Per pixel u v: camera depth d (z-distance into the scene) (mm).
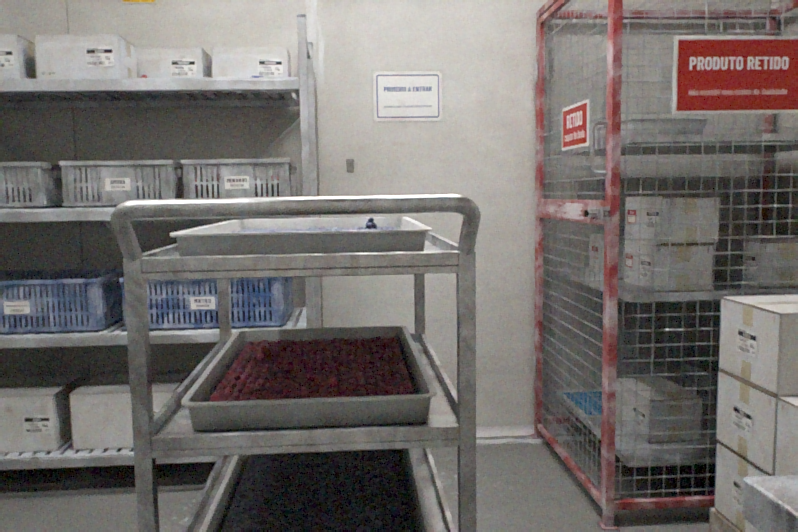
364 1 3062
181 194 2785
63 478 2859
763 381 1895
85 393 2680
